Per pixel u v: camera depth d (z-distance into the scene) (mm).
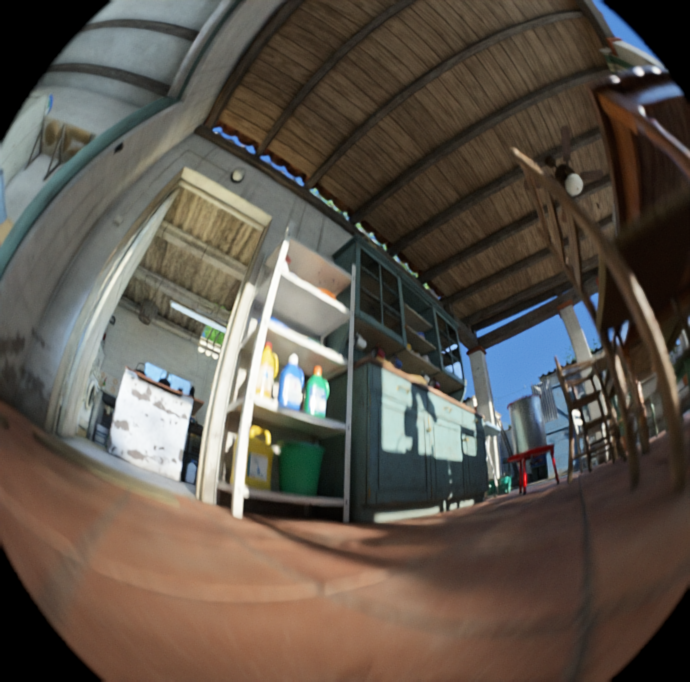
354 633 127
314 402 1377
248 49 1149
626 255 280
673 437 128
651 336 201
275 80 1492
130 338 3717
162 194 1377
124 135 682
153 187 1262
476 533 548
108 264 968
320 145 2141
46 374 536
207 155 1712
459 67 1278
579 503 463
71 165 421
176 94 958
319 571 310
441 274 3596
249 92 1557
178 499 773
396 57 1314
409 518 1355
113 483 466
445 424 1949
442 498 1605
